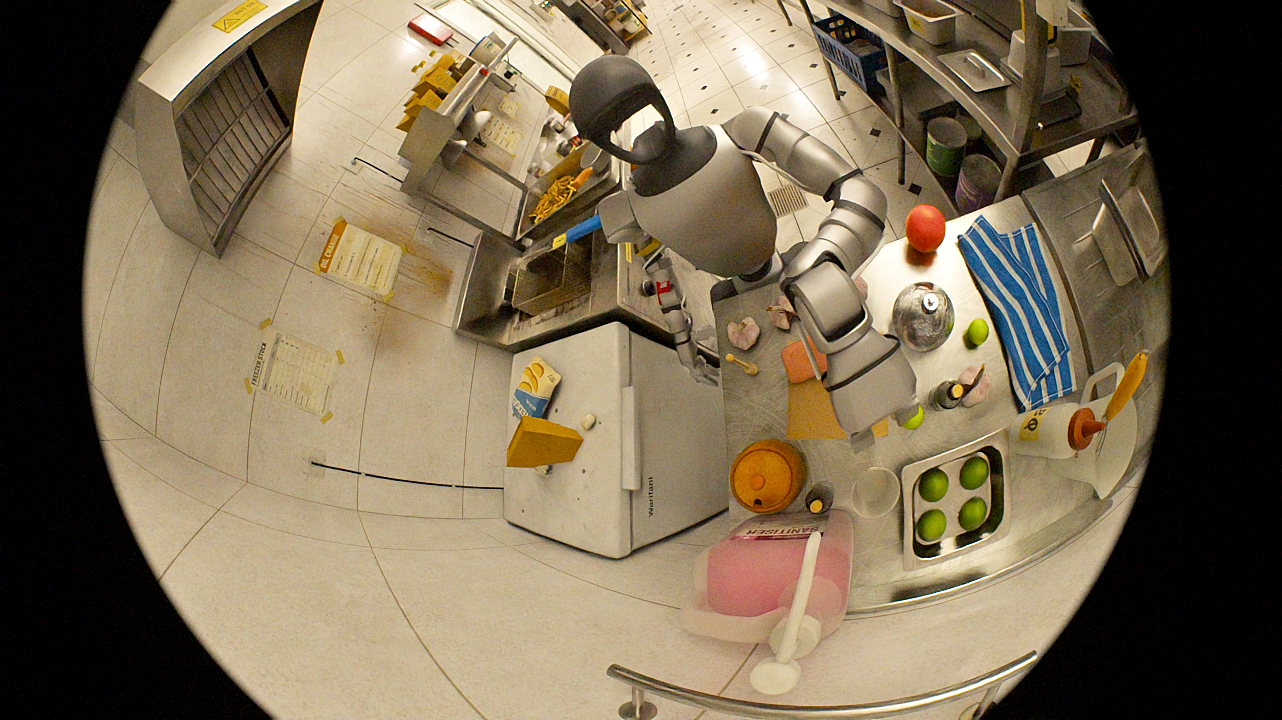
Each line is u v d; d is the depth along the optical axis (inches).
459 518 30.64
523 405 33.54
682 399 37.77
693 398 40.09
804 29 70.62
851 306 8.45
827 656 5.44
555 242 34.49
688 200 17.54
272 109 15.87
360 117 31.55
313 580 6.44
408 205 37.50
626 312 32.39
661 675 6.82
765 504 13.71
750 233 20.02
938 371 11.93
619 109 12.35
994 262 10.31
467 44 52.63
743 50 86.51
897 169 43.98
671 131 14.06
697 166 16.38
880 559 9.85
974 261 11.24
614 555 21.94
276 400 17.91
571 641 9.57
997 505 5.83
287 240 22.15
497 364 43.54
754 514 16.13
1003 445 6.75
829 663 4.93
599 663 7.80
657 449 30.93
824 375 10.27
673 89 103.87
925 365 12.63
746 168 16.12
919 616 4.77
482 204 48.78
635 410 27.72
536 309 44.66
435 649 6.25
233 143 11.68
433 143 29.45
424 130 27.68
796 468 13.92
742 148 15.64
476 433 37.35
